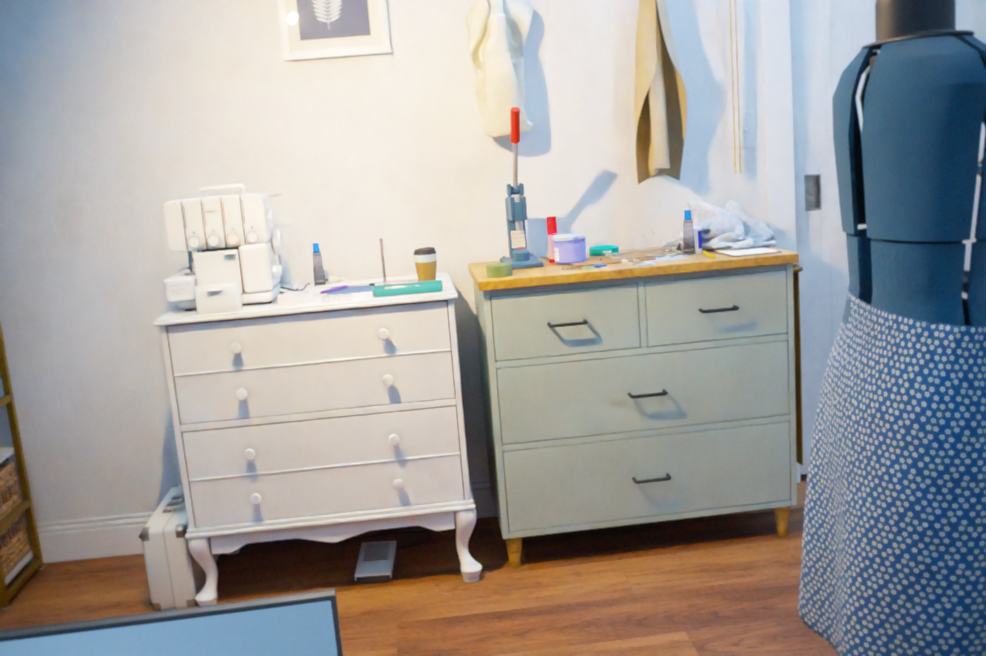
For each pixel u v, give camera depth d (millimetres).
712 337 2705
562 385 2686
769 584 2555
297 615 1313
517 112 2655
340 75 2910
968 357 1222
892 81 1222
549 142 3007
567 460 2726
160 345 2998
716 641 2288
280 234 2667
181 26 2839
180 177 2915
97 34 2819
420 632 2448
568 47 2962
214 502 2607
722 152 3066
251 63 2878
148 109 2871
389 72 2922
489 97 2827
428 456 2641
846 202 1367
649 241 3093
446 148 2979
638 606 2495
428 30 2912
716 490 2787
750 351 2723
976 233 1205
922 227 1221
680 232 2945
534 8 2931
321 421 2597
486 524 3128
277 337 2546
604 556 2815
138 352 2995
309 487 2626
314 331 2553
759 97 3047
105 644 1279
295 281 3005
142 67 2849
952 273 1225
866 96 1276
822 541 1493
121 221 2920
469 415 3135
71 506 3058
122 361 2995
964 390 1223
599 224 3068
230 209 2568
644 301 2667
